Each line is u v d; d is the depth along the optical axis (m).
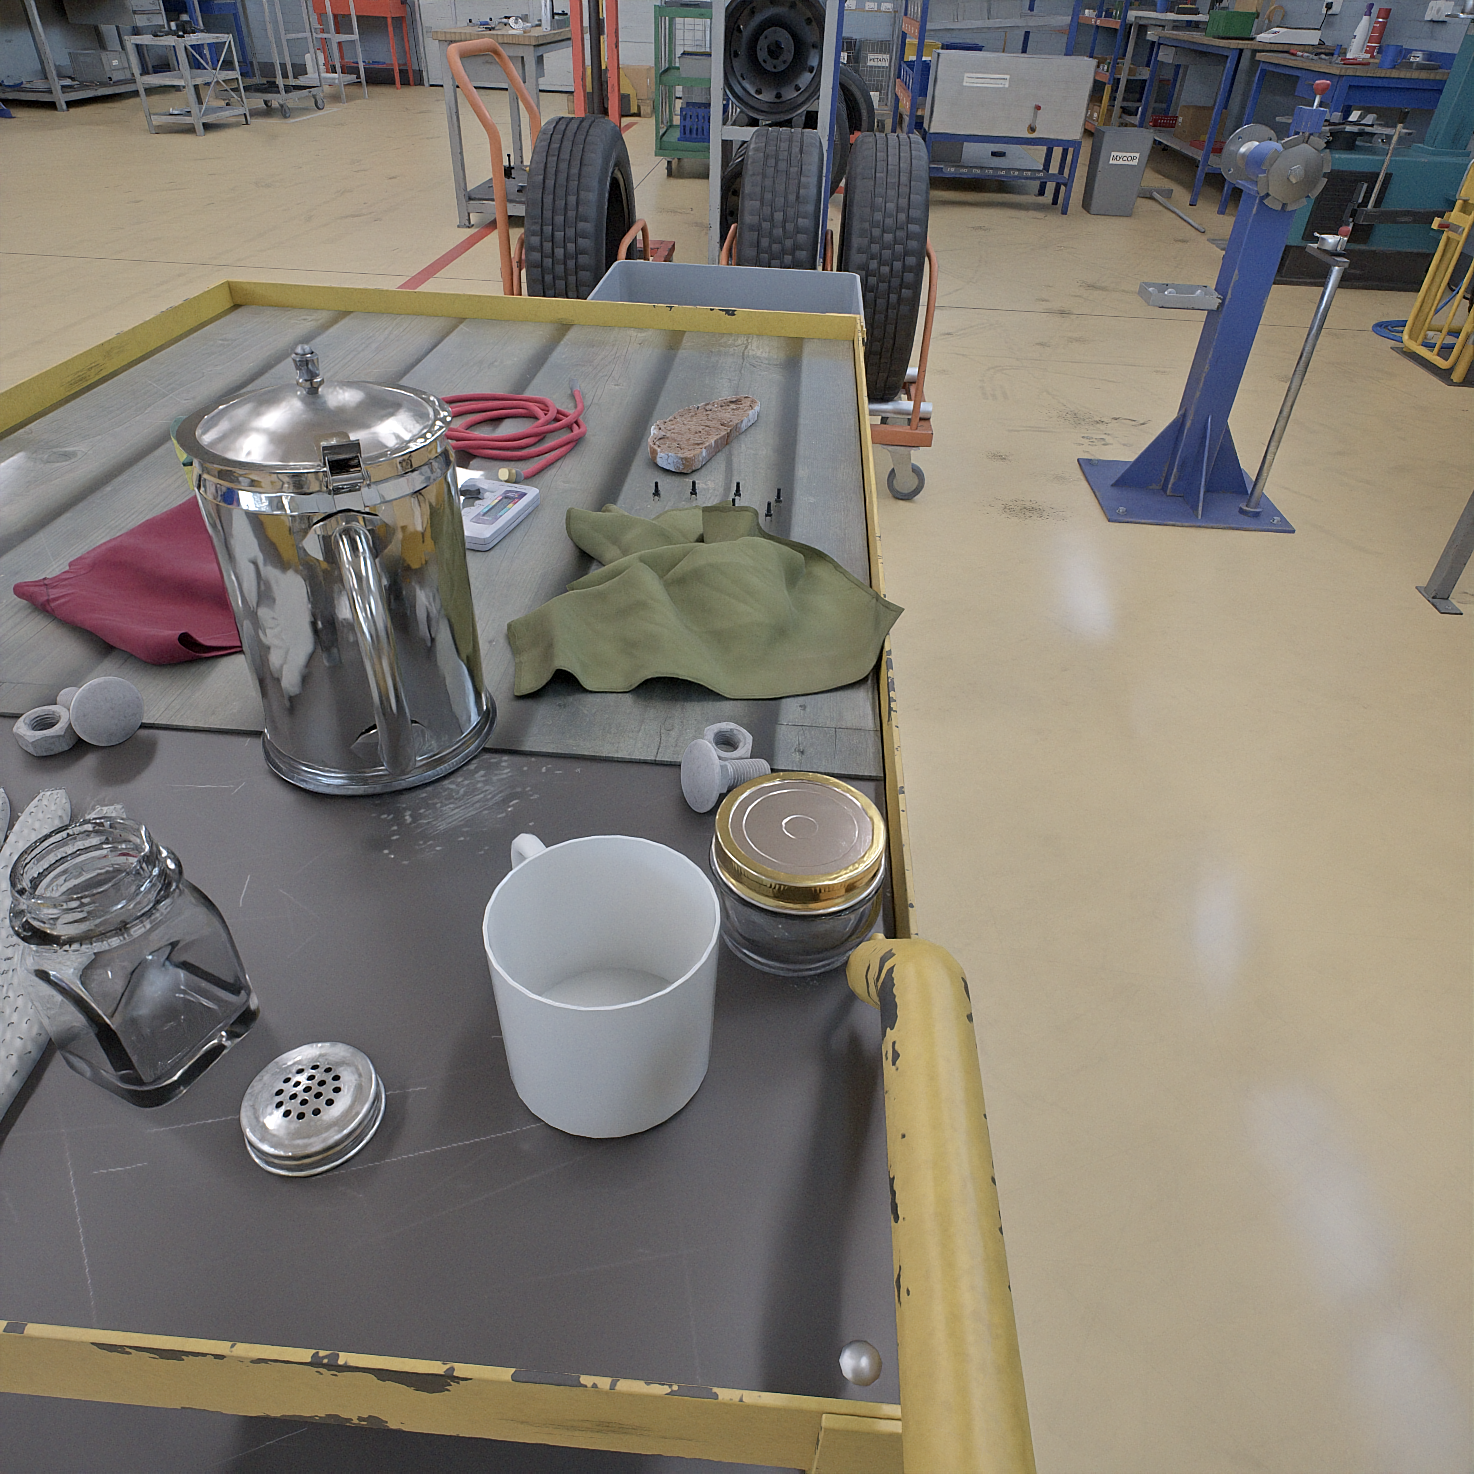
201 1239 0.351
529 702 0.610
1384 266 4.920
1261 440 3.194
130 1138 0.380
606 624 0.659
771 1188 0.374
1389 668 2.122
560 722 0.595
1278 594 2.368
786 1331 0.335
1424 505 2.825
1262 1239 1.133
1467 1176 1.204
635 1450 0.317
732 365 1.153
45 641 0.644
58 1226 0.353
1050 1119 1.244
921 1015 0.282
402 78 11.342
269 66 11.364
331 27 9.291
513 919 0.397
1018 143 6.090
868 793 0.558
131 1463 0.751
